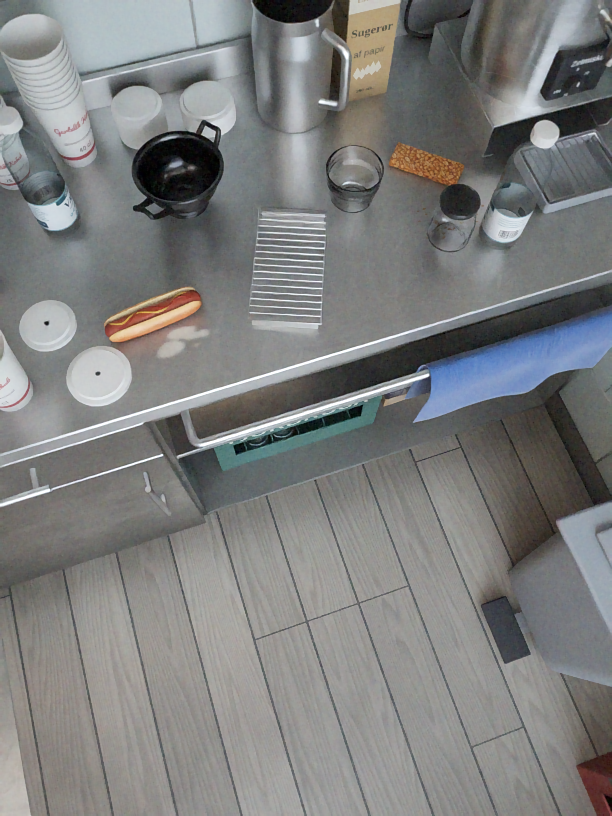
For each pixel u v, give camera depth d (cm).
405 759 159.2
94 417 94.4
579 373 170.1
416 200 108.7
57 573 174.1
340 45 96.4
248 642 168.4
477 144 112.3
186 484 140.1
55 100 96.1
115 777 157.2
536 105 106.3
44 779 156.9
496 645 168.8
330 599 172.5
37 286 102.1
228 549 176.9
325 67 103.6
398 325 100.3
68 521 130.0
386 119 114.9
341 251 105.0
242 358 98.0
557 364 115.1
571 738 161.3
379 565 175.8
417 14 119.0
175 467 127.9
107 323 97.3
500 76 103.9
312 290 102.3
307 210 107.8
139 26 106.5
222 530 178.7
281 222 106.9
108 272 103.1
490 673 166.4
